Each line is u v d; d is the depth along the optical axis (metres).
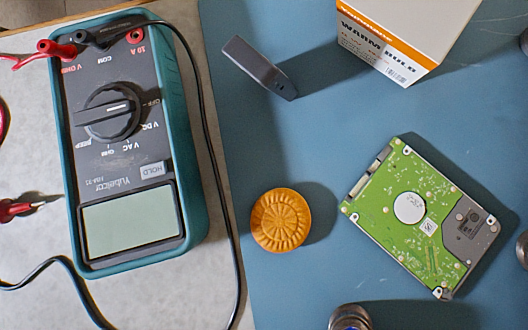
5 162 0.354
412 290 0.318
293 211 0.321
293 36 0.363
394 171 0.330
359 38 0.293
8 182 0.351
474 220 0.320
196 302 0.325
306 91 0.353
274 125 0.348
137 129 0.318
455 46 0.355
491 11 0.360
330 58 0.358
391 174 0.330
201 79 0.361
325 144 0.343
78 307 0.328
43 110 0.362
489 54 0.352
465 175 0.333
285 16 0.367
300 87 0.354
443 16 0.233
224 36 0.366
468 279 0.318
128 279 0.331
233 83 0.357
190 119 0.355
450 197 0.324
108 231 0.303
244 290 0.325
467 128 0.341
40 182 0.349
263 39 0.364
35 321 0.328
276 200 0.323
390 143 0.335
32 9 0.655
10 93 0.366
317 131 0.346
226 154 0.345
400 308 0.316
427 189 0.326
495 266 0.319
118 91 0.318
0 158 0.355
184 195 0.304
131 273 0.332
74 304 0.329
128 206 0.306
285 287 0.323
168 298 0.327
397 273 0.321
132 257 0.299
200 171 0.345
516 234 0.323
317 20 0.365
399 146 0.334
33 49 0.374
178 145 0.314
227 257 0.331
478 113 0.343
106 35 0.318
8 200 0.339
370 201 0.326
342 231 0.329
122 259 0.299
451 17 0.232
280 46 0.362
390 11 0.235
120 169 0.313
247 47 0.236
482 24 0.358
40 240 0.340
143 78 0.326
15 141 0.357
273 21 0.367
